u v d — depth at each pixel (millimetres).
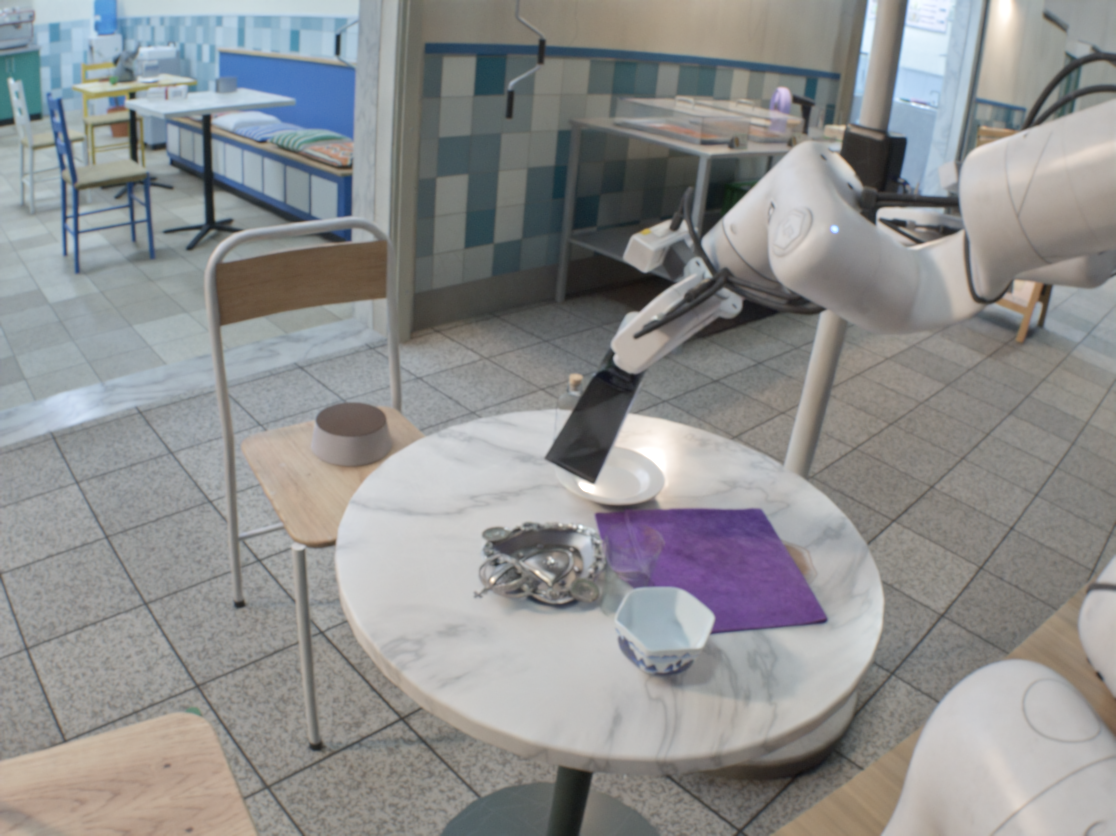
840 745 1517
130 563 1821
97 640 1582
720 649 741
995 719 323
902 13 1033
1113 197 367
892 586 1992
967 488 2461
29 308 3150
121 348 2860
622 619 714
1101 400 3255
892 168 1123
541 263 3510
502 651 720
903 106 6946
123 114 5342
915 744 680
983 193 436
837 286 561
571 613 774
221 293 1407
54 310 3144
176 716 915
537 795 1368
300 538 1264
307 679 1352
